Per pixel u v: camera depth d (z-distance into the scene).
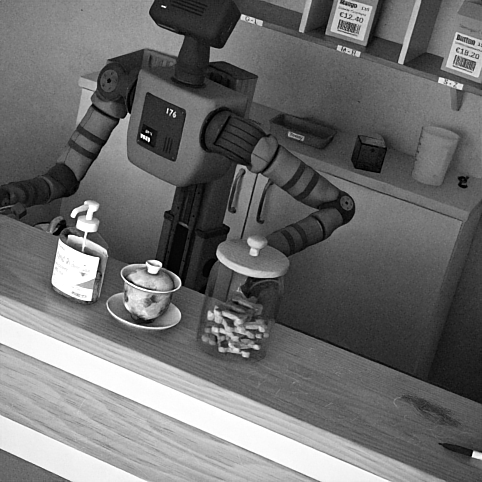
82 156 2.819
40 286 1.915
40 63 4.146
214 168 2.721
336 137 3.714
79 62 4.085
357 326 3.580
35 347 2.022
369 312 3.552
